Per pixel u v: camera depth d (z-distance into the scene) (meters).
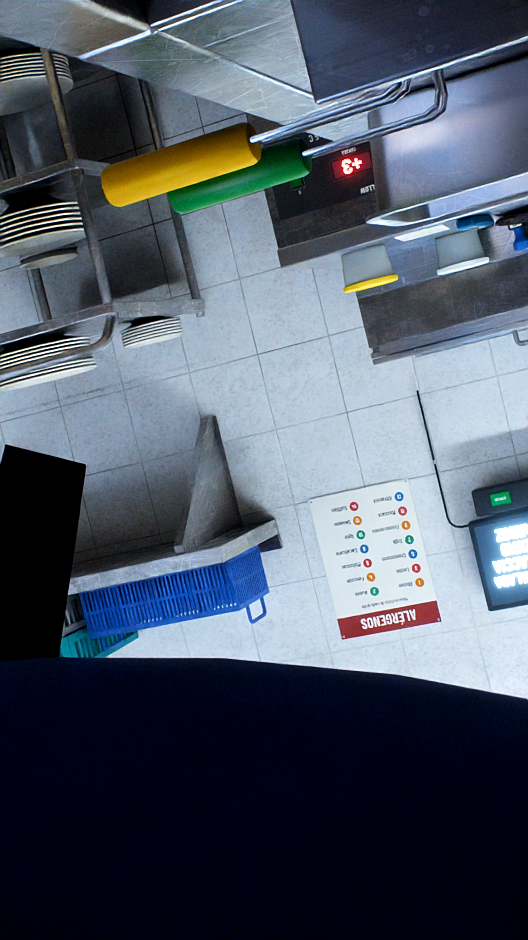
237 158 1.008
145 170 1.028
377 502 3.714
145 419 3.907
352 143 1.123
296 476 3.783
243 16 0.897
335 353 3.707
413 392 3.652
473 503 3.635
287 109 1.222
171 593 3.654
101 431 3.955
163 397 3.882
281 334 3.749
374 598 3.749
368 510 3.725
